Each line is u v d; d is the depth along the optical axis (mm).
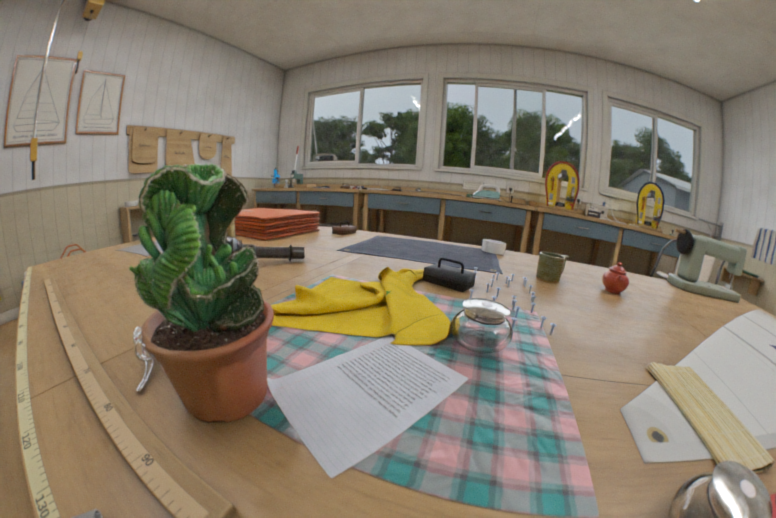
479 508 151
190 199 177
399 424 240
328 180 3618
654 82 1739
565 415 241
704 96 1434
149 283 170
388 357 356
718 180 1647
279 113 3618
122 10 995
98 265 589
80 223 1404
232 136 2941
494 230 3002
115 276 522
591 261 2602
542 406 260
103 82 1203
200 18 1673
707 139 1594
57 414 124
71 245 1257
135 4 1043
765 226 974
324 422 234
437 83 2776
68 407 140
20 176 744
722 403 169
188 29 1772
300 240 1137
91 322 301
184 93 2098
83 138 1233
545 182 2397
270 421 224
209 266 215
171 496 113
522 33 2027
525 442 212
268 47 2633
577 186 2282
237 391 207
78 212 1366
